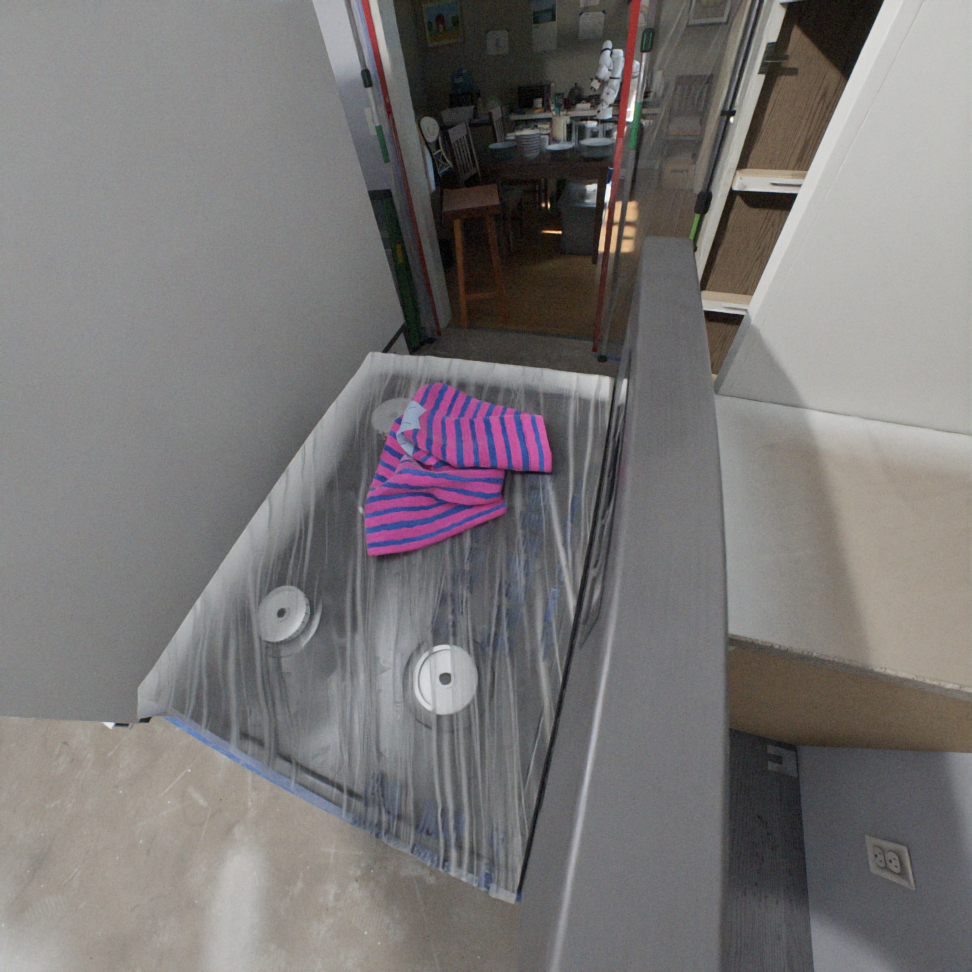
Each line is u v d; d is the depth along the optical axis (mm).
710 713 165
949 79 290
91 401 476
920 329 459
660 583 207
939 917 528
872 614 408
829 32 582
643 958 119
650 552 219
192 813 1051
